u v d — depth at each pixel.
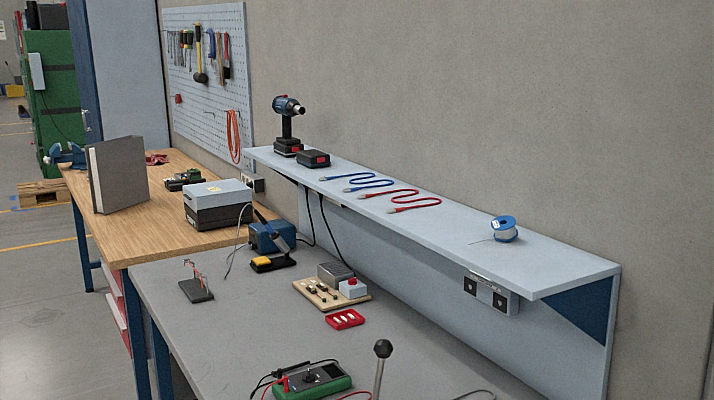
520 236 1.371
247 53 2.810
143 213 2.831
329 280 1.991
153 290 2.024
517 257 1.253
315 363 1.581
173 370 2.815
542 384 1.432
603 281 1.198
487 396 1.437
